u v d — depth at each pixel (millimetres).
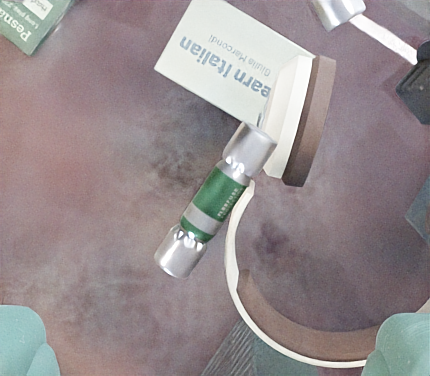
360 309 740
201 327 751
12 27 683
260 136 215
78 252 741
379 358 99
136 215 731
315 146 407
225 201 220
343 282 735
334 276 734
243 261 735
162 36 695
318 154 711
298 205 722
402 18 686
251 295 469
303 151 409
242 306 469
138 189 725
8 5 679
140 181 723
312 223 725
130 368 764
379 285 734
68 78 706
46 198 731
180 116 709
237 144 217
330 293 738
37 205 733
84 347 761
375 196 716
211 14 576
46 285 749
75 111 712
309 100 403
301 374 628
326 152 710
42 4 678
